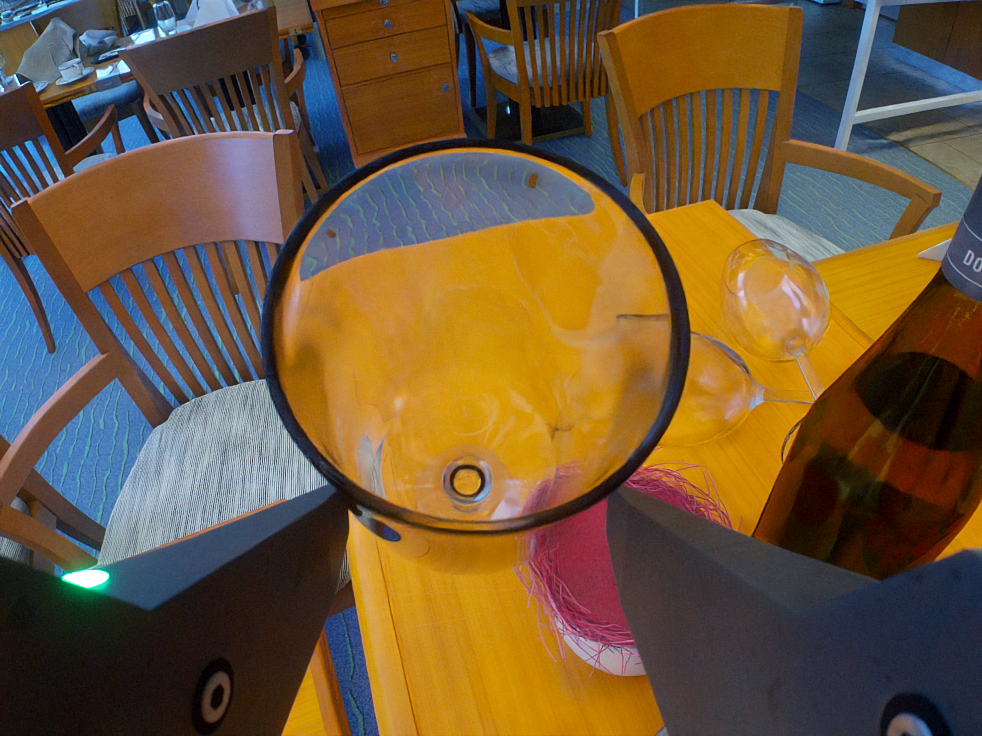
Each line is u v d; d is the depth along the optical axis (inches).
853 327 20.09
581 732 12.23
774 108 111.77
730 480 16.21
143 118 107.26
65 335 82.77
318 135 122.77
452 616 14.36
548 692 12.89
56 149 64.74
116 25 107.43
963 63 111.36
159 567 2.46
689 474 16.50
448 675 13.37
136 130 143.35
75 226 34.31
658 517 3.37
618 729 12.18
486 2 115.28
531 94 83.11
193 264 38.23
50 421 33.83
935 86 117.00
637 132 44.59
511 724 12.49
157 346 78.15
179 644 2.20
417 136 97.27
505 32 77.83
